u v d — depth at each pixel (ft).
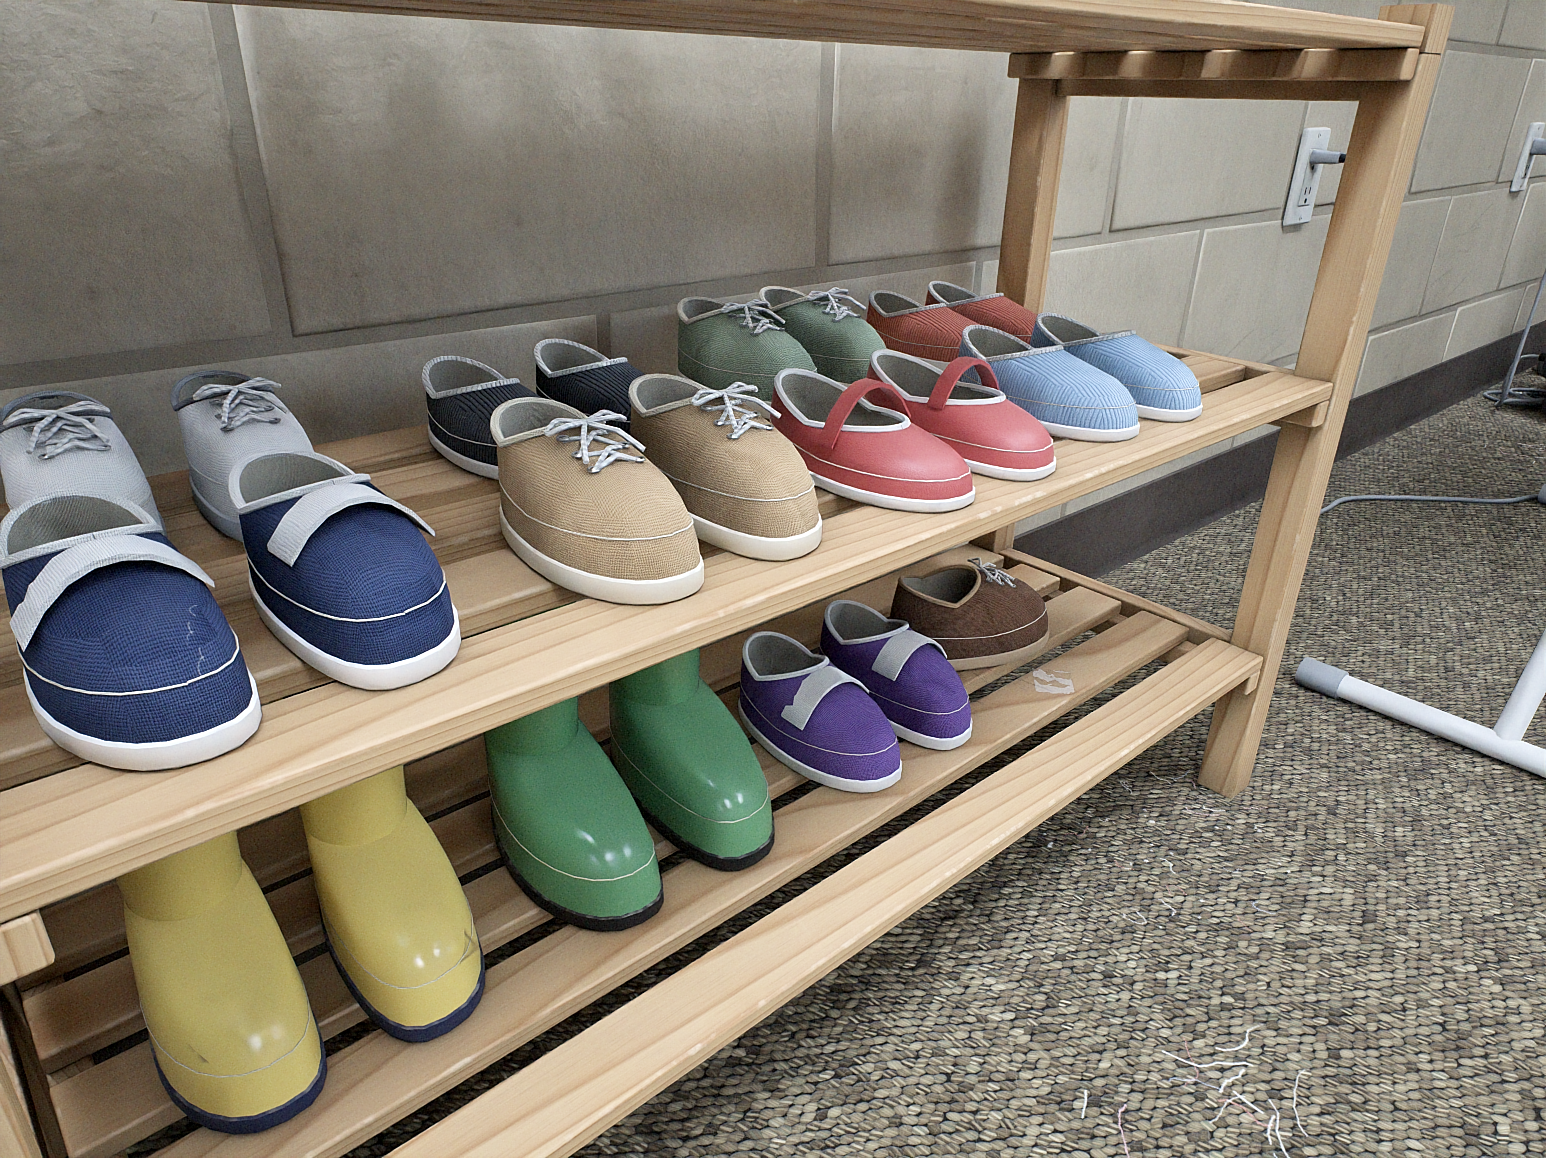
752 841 1.916
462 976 1.588
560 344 2.033
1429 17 2.085
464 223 2.010
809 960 1.731
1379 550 4.536
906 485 1.595
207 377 1.629
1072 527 3.972
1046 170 2.829
